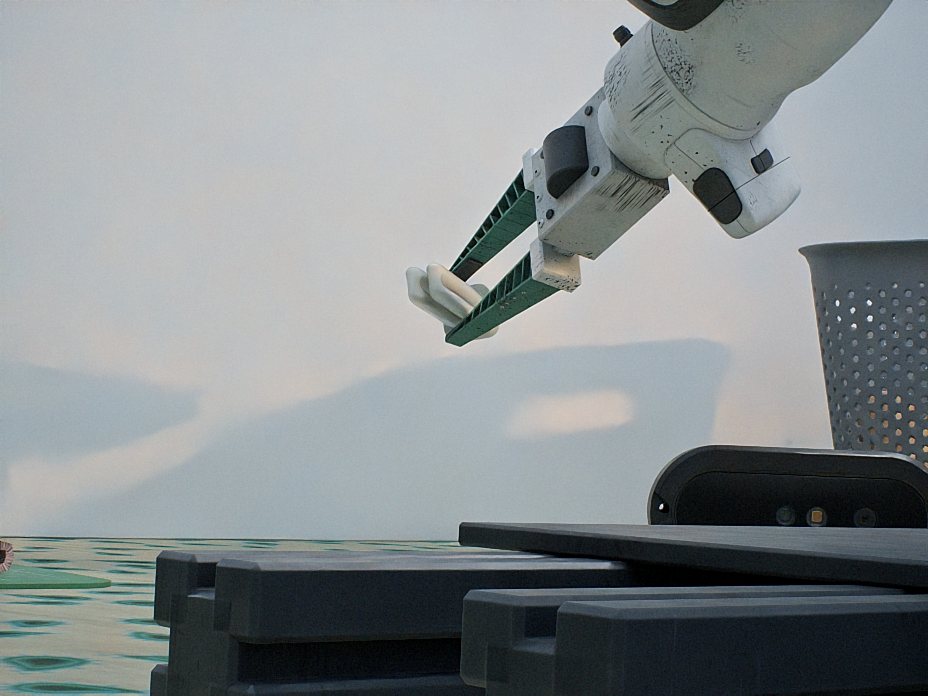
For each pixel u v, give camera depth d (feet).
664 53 3.490
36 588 2.656
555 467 4.895
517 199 4.006
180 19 4.240
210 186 4.281
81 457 4.074
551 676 1.024
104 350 4.112
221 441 4.288
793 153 5.469
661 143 3.559
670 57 3.482
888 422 4.496
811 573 1.318
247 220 4.339
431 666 1.369
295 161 4.422
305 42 4.445
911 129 5.798
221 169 4.300
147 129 4.185
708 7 3.363
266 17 4.380
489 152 4.778
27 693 1.571
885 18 5.732
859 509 3.500
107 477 4.111
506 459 4.795
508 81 4.820
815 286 4.645
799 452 3.506
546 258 3.835
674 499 3.510
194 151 4.257
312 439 4.438
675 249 5.172
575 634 1.012
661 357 5.132
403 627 1.326
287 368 4.399
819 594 1.204
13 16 3.993
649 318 5.107
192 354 4.246
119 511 4.127
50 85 4.043
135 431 4.155
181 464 4.223
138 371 4.162
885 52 5.729
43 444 4.020
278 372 4.384
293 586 1.271
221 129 4.301
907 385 4.461
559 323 4.911
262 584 1.256
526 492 4.834
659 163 3.594
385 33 4.587
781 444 5.417
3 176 3.974
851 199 5.621
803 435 5.474
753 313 5.355
